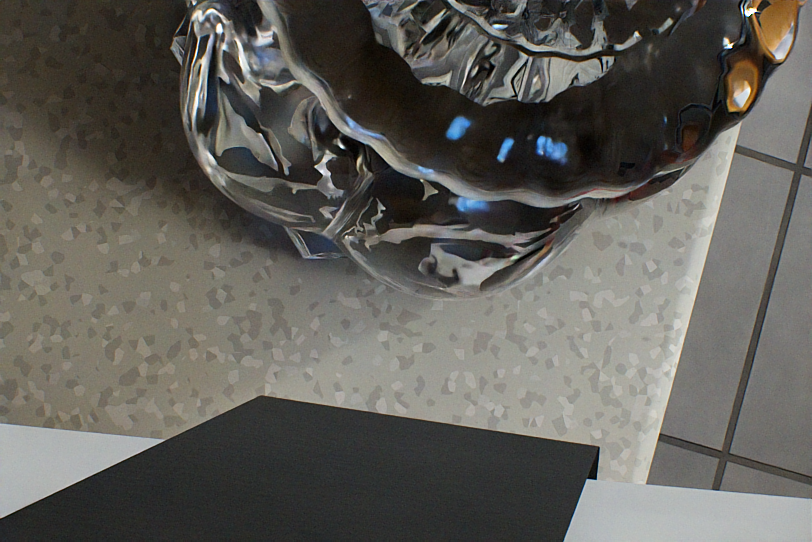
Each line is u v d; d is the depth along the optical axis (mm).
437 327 311
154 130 306
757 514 71
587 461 72
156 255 304
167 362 304
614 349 316
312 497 57
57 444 72
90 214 303
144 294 304
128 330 303
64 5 305
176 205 306
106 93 305
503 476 66
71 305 302
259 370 306
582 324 316
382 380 309
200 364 304
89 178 304
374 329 310
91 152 304
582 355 315
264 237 308
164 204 305
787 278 1271
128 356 303
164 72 307
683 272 319
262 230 308
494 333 313
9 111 302
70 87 304
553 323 315
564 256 316
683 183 320
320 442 68
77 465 69
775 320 1267
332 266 309
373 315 310
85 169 303
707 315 1259
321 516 54
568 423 314
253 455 63
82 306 302
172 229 305
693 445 1251
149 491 55
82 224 303
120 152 305
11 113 302
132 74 306
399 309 311
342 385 308
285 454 64
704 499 73
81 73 304
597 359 316
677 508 71
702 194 321
